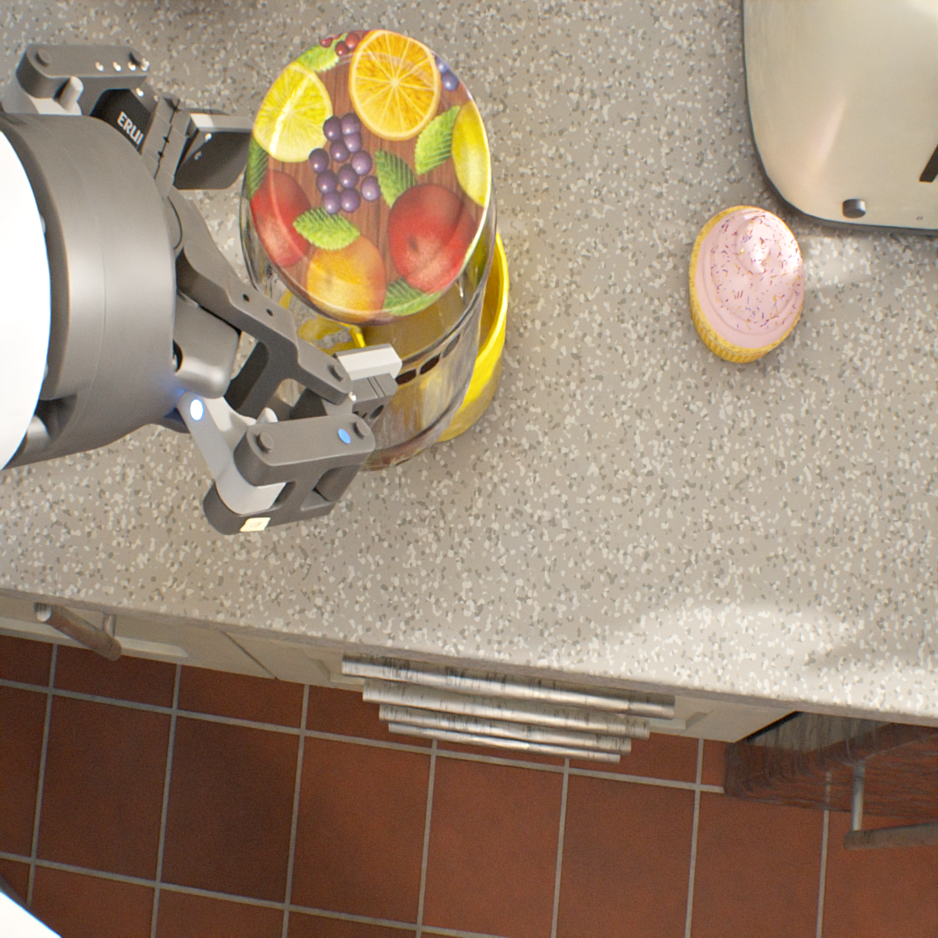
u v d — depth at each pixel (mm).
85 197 376
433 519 772
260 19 817
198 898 1630
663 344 786
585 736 1147
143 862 1636
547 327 788
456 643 762
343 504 773
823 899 1629
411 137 509
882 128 684
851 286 791
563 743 1147
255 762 1654
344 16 817
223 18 817
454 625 763
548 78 810
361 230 499
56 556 770
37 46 450
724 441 778
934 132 682
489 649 761
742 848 1637
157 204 400
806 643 761
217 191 801
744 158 803
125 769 1653
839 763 1073
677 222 797
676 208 798
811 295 791
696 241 762
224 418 427
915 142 692
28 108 446
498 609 765
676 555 769
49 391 372
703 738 1503
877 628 762
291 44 814
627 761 1653
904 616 763
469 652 761
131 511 773
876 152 705
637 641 762
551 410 781
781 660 760
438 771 1652
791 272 737
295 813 1647
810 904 1627
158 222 398
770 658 760
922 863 1633
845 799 1402
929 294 791
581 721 1006
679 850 1637
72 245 367
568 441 778
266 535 771
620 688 869
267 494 427
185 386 419
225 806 1646
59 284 367
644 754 1654
